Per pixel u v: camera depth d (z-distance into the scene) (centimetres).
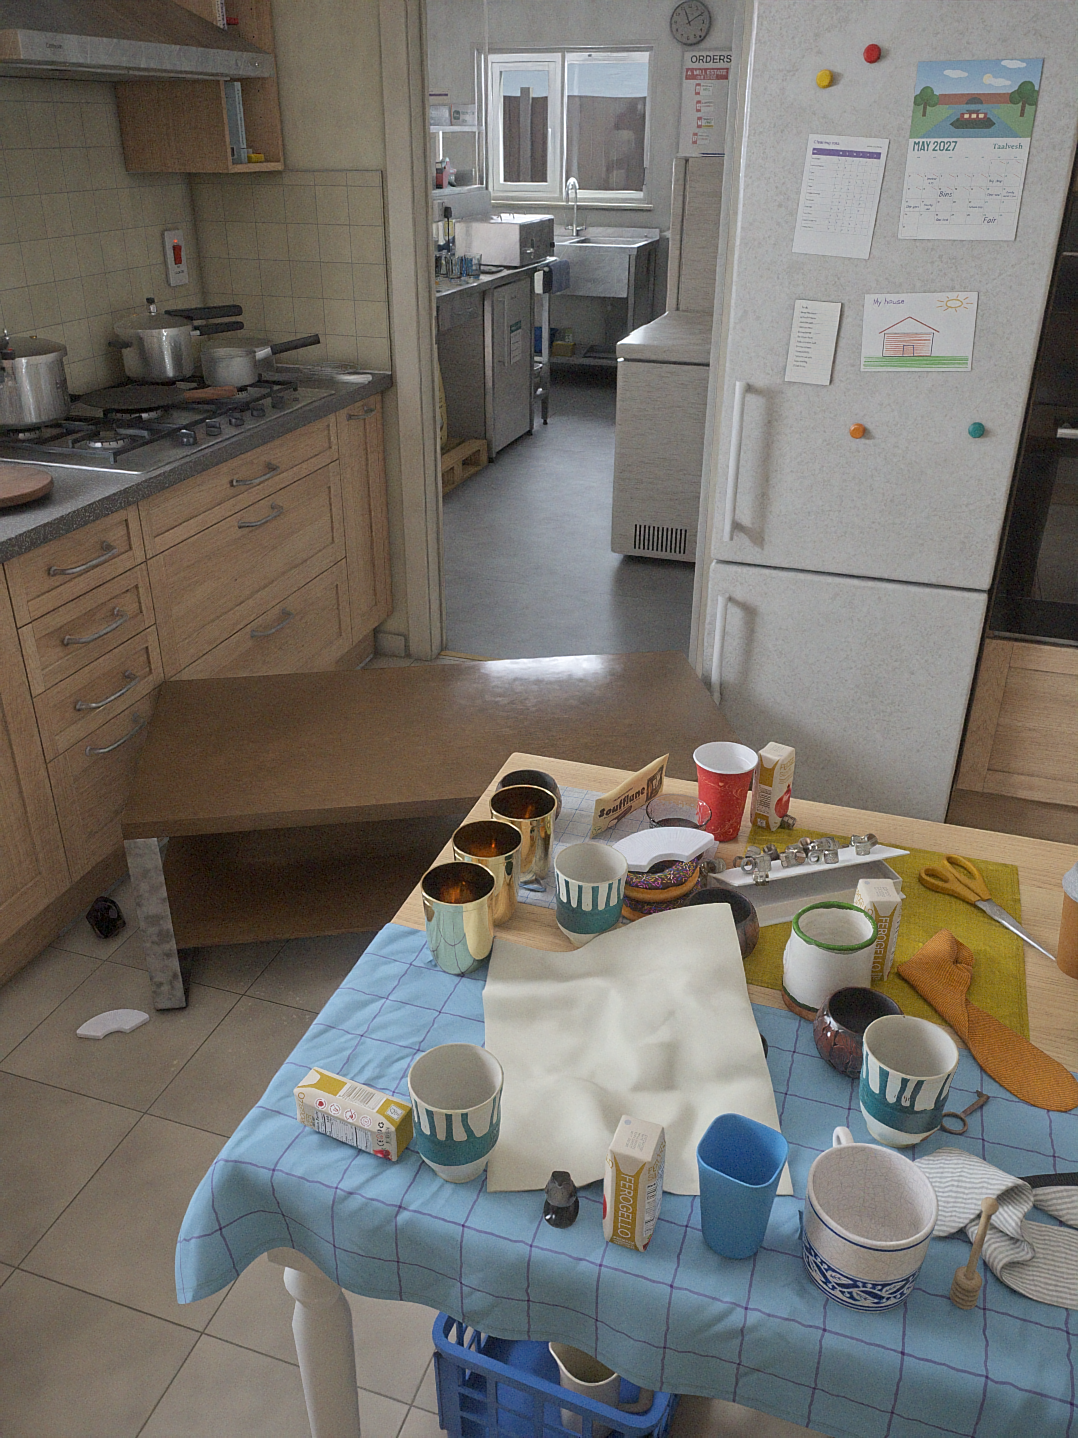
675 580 443.0
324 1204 98.1
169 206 324.4
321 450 313.5
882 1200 93.3
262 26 304.2
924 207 215.8
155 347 296.6
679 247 486.7
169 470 243.0
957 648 250.5
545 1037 114.0
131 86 295.0
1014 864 141.7
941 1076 96.2
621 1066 109.6
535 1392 137.2
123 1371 161.0
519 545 479.2
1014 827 281.7
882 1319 87.3
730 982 113.7
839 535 248.1
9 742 216.0
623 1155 88.2
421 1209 96.0
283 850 248.3
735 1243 90.3
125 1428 153.9
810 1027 115.8
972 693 267.9
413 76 301.3
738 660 268.3
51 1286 172.8
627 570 452.8
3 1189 188.6
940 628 249.8
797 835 147.1
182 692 253.4
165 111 295.0
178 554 257.0
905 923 130.9
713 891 127.1
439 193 575.5
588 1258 91.9
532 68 758.3
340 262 327.1
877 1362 85.1
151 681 254.5
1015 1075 109.5
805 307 229.8
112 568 236.0
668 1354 91.2
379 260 323.2
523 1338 97.0
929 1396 84.5
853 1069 107.1
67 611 225.0
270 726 239.2
